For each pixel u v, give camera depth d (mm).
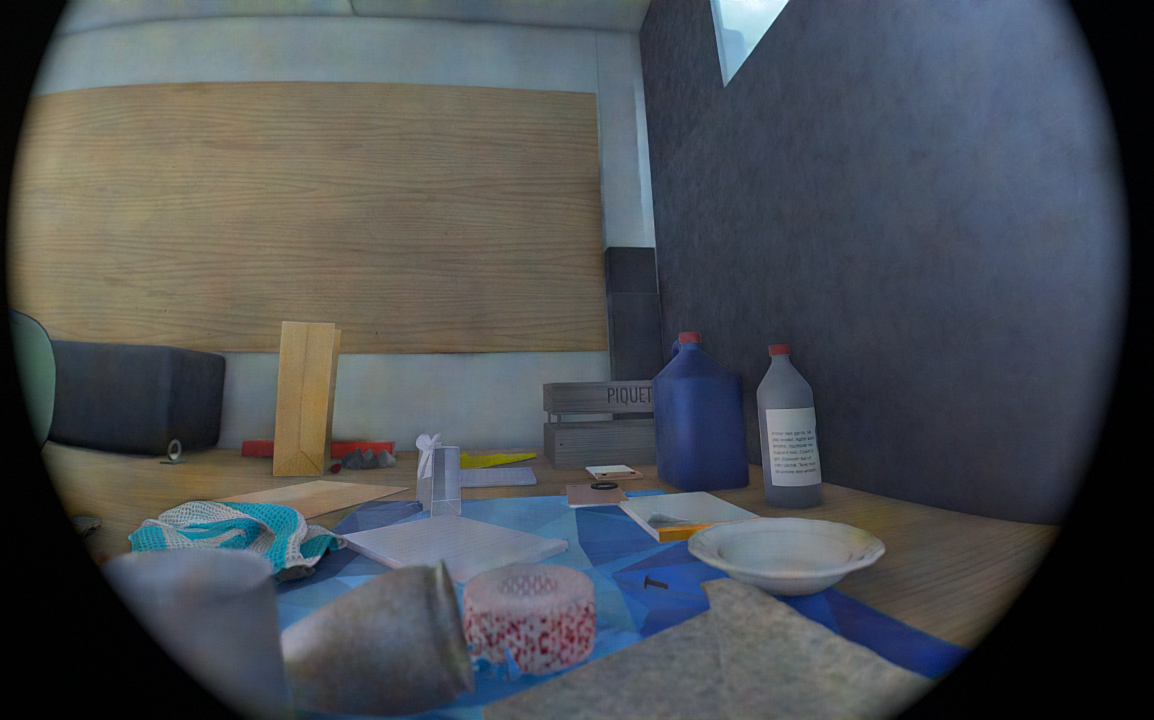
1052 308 454
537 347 1665
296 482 945
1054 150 449
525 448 1564
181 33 1801
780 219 1010
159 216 1595
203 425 1350
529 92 1922
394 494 862
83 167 1594
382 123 1802
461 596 410
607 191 1868
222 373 1473
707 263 1370
